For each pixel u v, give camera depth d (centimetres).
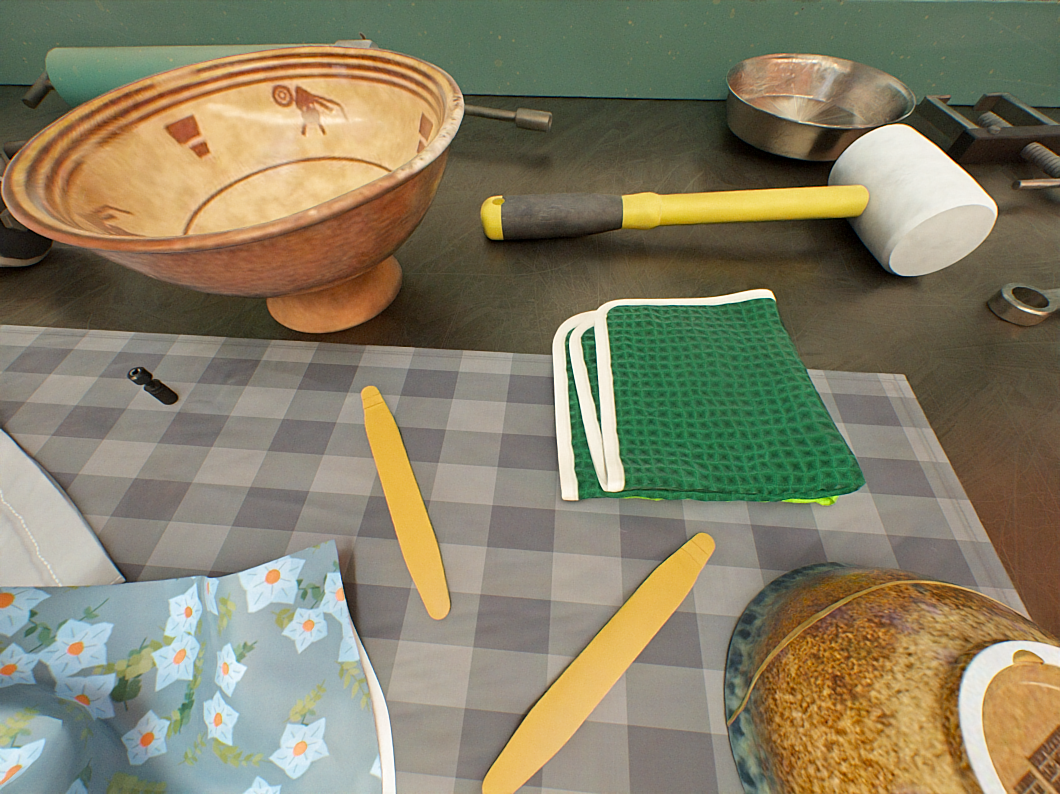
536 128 37.1
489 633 16.6
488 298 27.6
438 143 17.8
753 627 15.9
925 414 22.3
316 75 25.6
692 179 35.4
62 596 14.3
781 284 28.0
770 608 16.0
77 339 25.7
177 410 22.7
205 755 13.8
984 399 22.8
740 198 28.3
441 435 21.6
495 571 17.9
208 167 25.0
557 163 37.1
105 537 18.9
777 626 14.7
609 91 43.8
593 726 15.0
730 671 15.5
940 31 37.9
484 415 22.3
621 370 21.2
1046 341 25.0
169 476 20.5
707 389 20.5
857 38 38.8
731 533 18.7
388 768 14.3
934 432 21.7
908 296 27.3
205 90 24.3
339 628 15.6
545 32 40.2
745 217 28.7
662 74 42.2
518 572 17.9
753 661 14.8
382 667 16.0
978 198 23.6
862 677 11.9
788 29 38.6
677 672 15.8
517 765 14.1
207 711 13.8
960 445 21.2
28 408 22.9
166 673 14.9
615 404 20.0
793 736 12.5
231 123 25.5
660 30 39.4
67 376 24.1
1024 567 18.0
